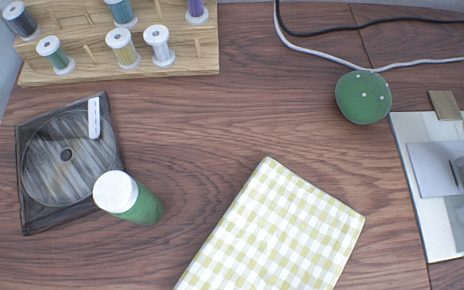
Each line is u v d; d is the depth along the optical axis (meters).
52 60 0.303
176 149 0.297
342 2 0.396
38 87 0.332
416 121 0.310
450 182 0.277
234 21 0.376
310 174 0.286
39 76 0.325
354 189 0.279
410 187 0.278
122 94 0.326
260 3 0.391
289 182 0.269
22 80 0.323
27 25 0.296
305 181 0.268
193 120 0.312
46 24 0.323
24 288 0.236
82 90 0.329
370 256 0.252
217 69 0.328
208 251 0.241
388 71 0.342
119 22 0.307
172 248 0.256
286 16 0.380
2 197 0.273
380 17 0.384
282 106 0.319
